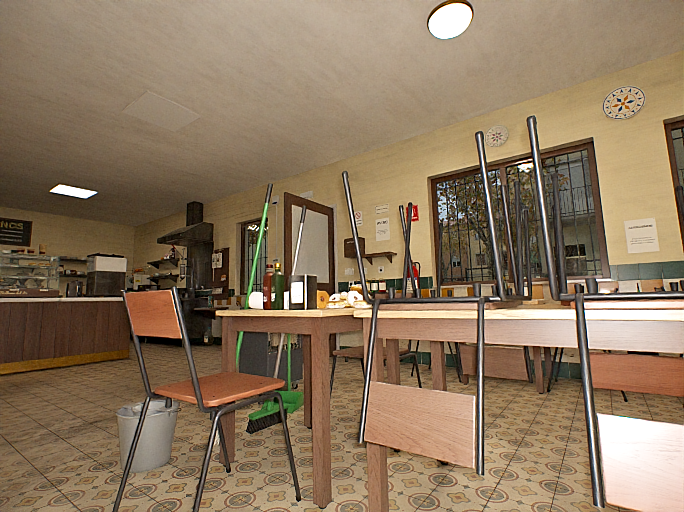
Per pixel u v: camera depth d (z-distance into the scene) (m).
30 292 4.384
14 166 5.278
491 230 0.916
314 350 1.391
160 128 4.240
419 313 1.114
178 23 2.664
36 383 3.606
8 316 4.143
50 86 3.389
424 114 4.052
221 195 6.910
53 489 1.496
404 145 4.627
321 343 1.377
